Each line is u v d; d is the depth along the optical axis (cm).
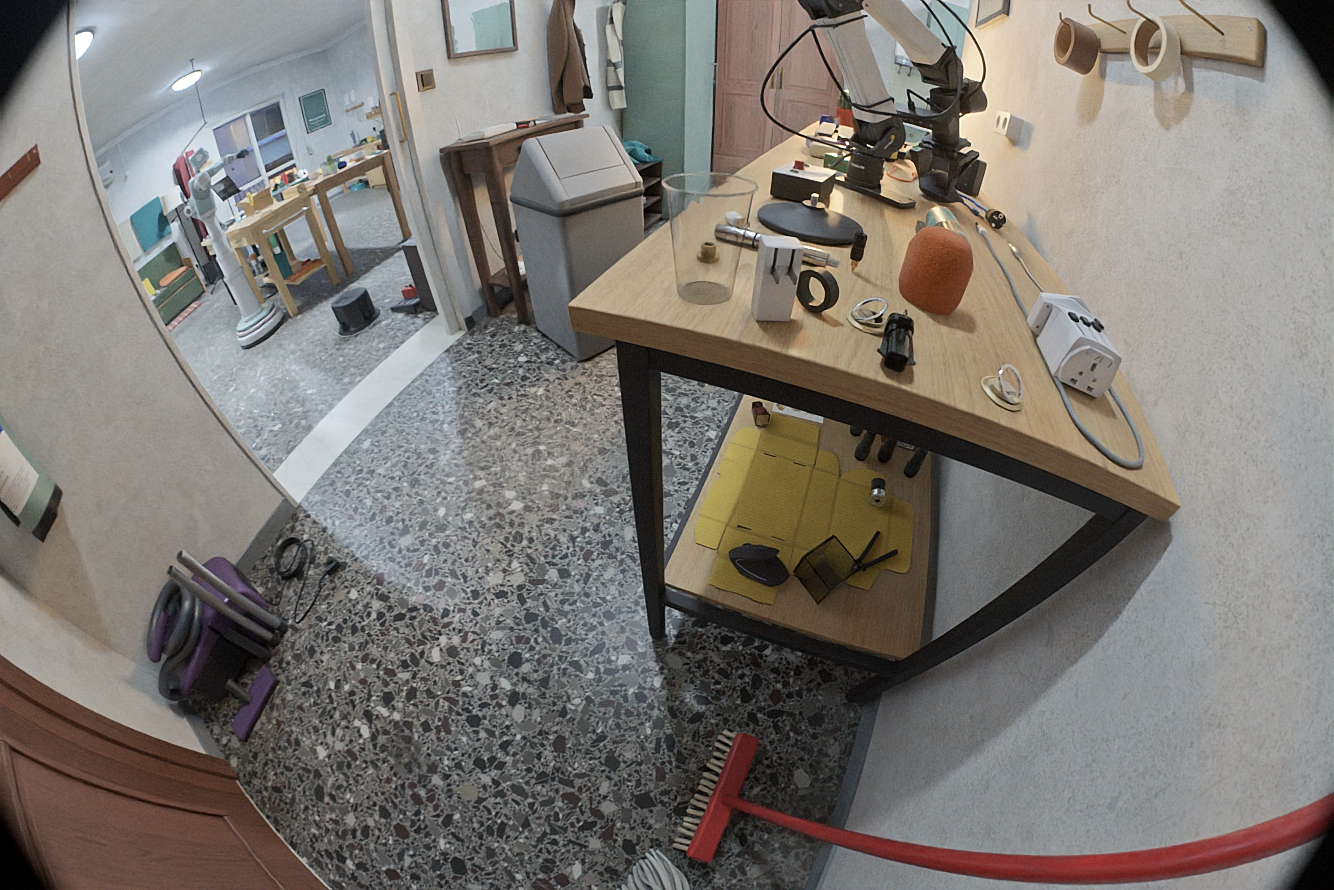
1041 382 29.3
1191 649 15.0
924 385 28.0
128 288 44.0
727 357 32.2
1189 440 20.9
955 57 39.4
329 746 73.6
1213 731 9.0
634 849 67.2
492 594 105.8
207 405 79.8
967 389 28.0
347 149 446.1
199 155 105.5
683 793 75.8
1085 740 23.1
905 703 68.7
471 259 170.8
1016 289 41.9
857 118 54.9
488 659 94.5
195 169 109.6
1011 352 31.9
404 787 71.0
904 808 48.8
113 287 39.2
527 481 129.8
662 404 151.3
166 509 69.8
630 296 34.9
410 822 65.5
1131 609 24.5
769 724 85.5
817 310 33.1
